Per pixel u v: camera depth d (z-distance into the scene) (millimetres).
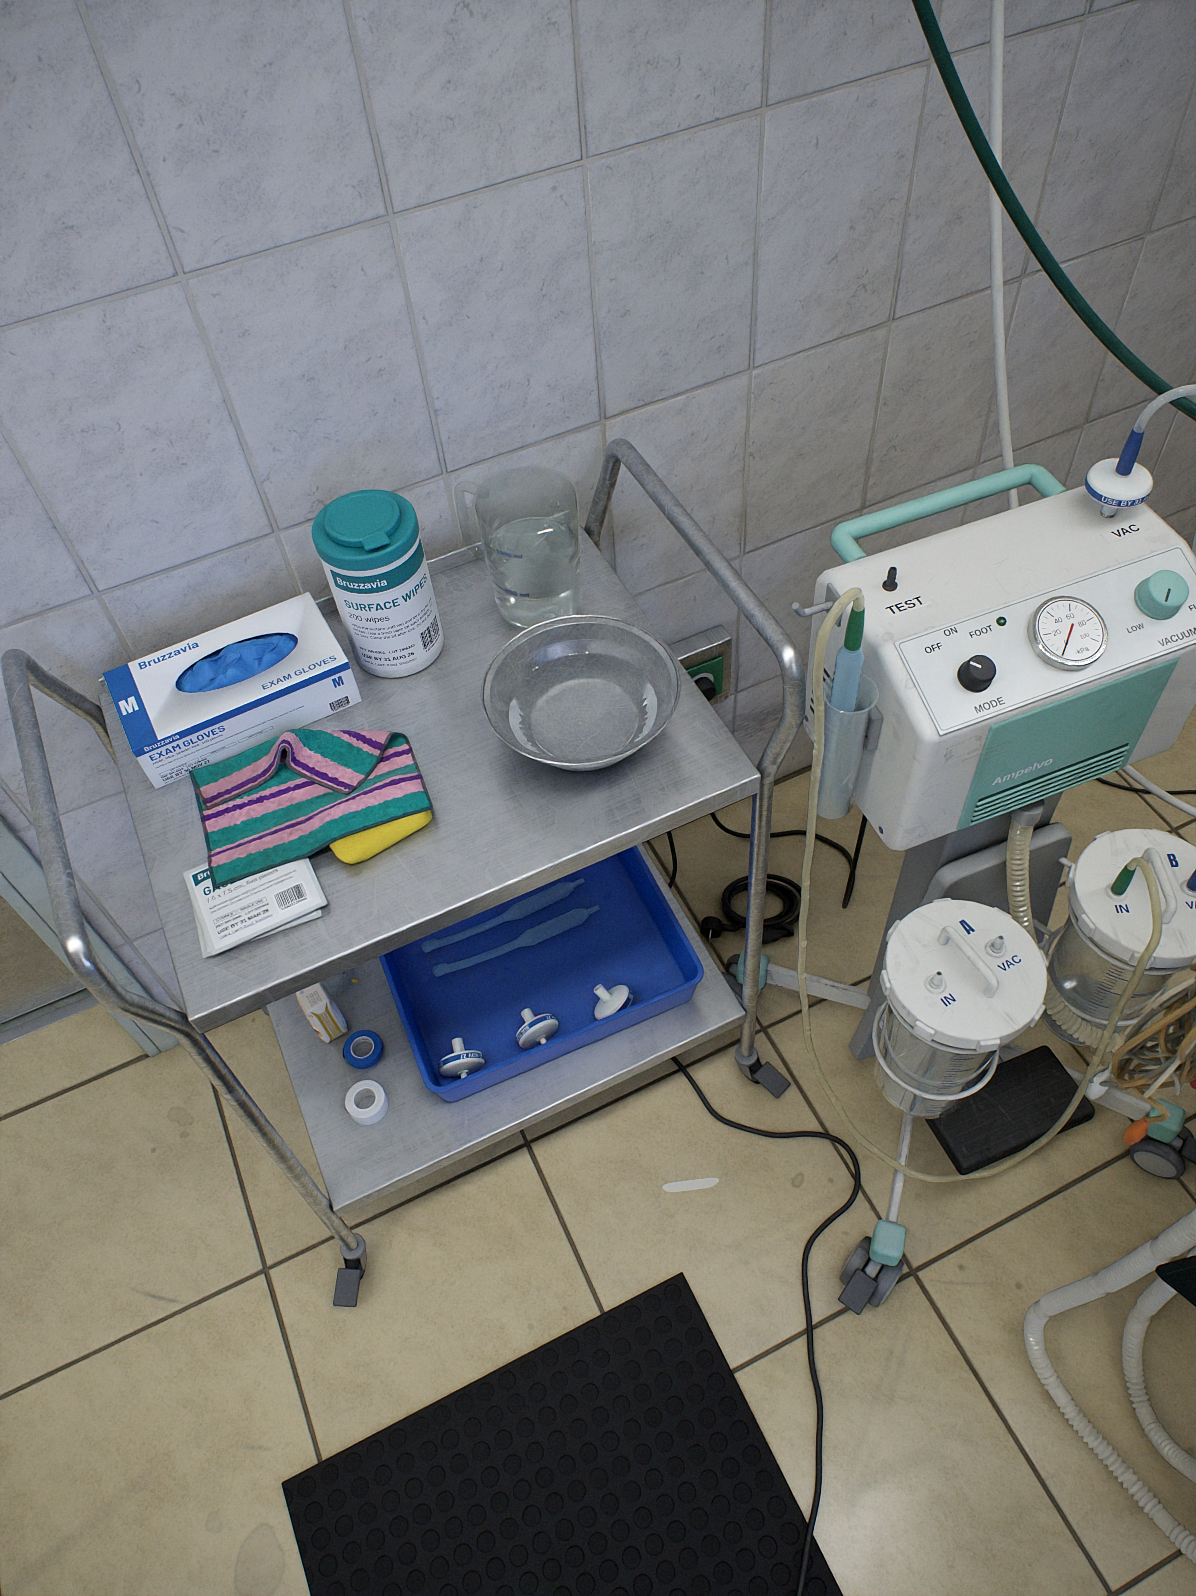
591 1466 1508
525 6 1006
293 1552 1475
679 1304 1619
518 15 1009
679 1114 1788
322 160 1025
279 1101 1840
